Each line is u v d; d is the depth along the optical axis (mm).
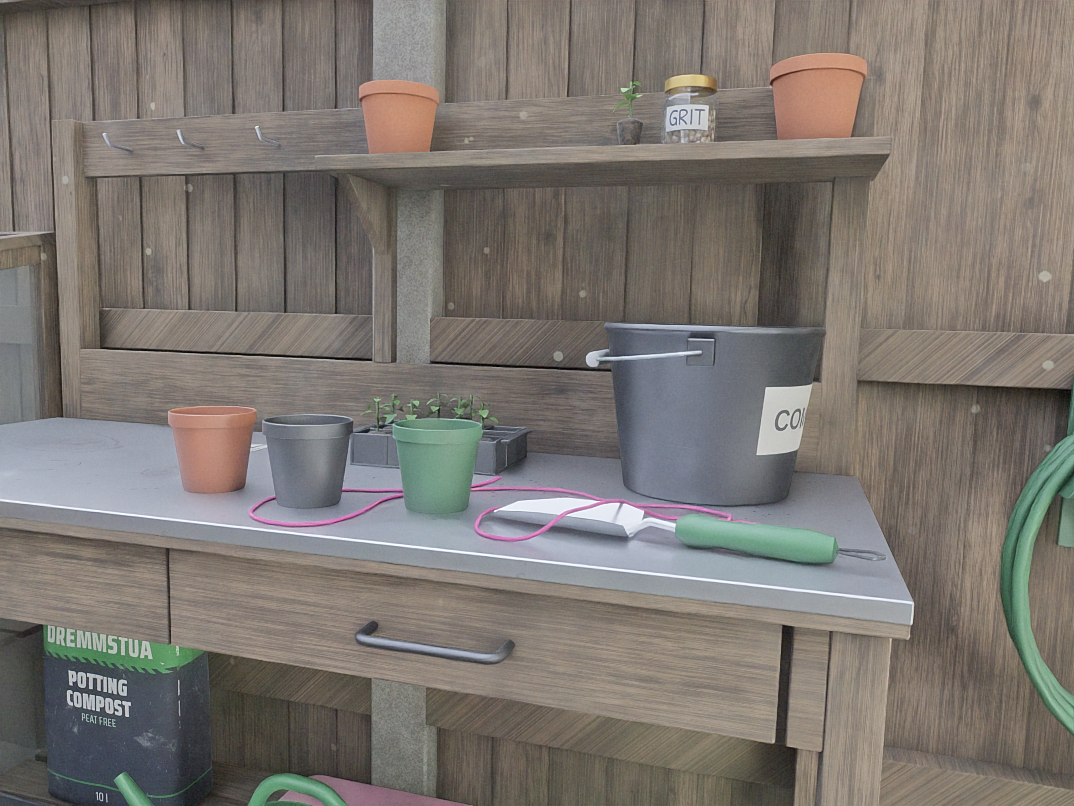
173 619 821
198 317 1428
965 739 1187
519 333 1265
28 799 1203
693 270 1230
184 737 1257
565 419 1192
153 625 839
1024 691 1154
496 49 1276
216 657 1491
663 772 1318
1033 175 1090
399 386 1262
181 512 807
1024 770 1156
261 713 1532
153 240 1495
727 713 671
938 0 1102
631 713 694
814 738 661
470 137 1212
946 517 1161
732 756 1238
